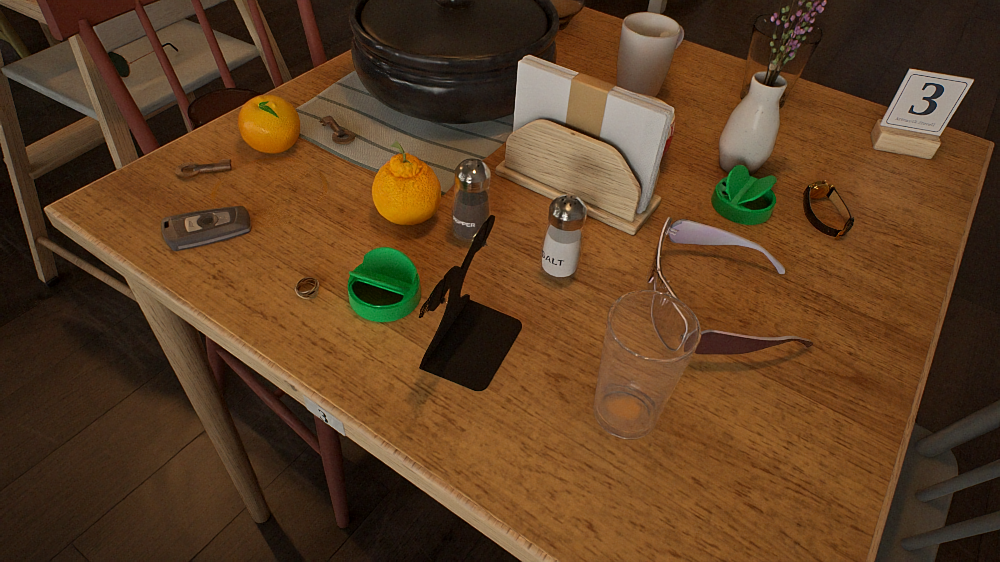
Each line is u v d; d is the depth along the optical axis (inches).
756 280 25.81
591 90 25.40
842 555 18.37
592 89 25.35
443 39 29.56
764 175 30.69
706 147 32.06
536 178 28.76
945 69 102.19
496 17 30.95
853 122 34.35
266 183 28.45
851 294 25.53
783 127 33.67
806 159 31.78
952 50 106.94
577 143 26.38
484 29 30.19
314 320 23.29
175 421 52.98
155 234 25.91
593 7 111.47
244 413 53.80
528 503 18.97
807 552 18.38
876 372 22.93
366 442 20.54
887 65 102.13
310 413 54.11
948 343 62.92
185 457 50.86
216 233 25.54
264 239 26.03
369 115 32.49
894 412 21.80
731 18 111.18
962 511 50.98
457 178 24.55
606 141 26.42
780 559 18.20
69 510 47.55
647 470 19.88
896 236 28.10
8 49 92.17
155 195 27.54
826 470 20.18
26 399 53.70
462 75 29.21
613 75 36.53
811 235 27.87
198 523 47.36
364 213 27.41
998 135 89.52
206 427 38.18
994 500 51.77
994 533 49.87
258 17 41.04
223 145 30.20
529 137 27.62
